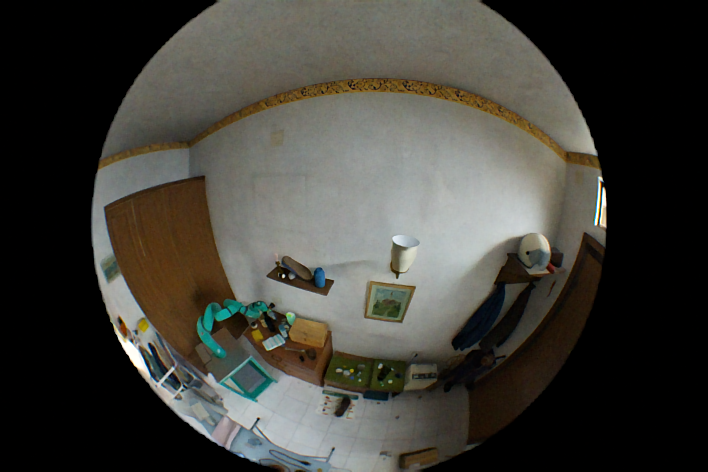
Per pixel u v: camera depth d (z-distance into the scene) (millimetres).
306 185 875
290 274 1004
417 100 586
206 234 1208
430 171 690
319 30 243
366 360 1259
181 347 581
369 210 831
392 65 457
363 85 621
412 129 647
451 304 878
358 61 455
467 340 787
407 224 801
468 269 777
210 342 640
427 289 887
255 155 900
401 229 818
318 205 895
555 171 361
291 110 751
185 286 892
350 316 1124
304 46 328
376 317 1057
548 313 332
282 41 269
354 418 742
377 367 1138
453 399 716
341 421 698
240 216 1101
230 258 1340
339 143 758
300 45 317
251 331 1070
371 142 719
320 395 1027
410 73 494
